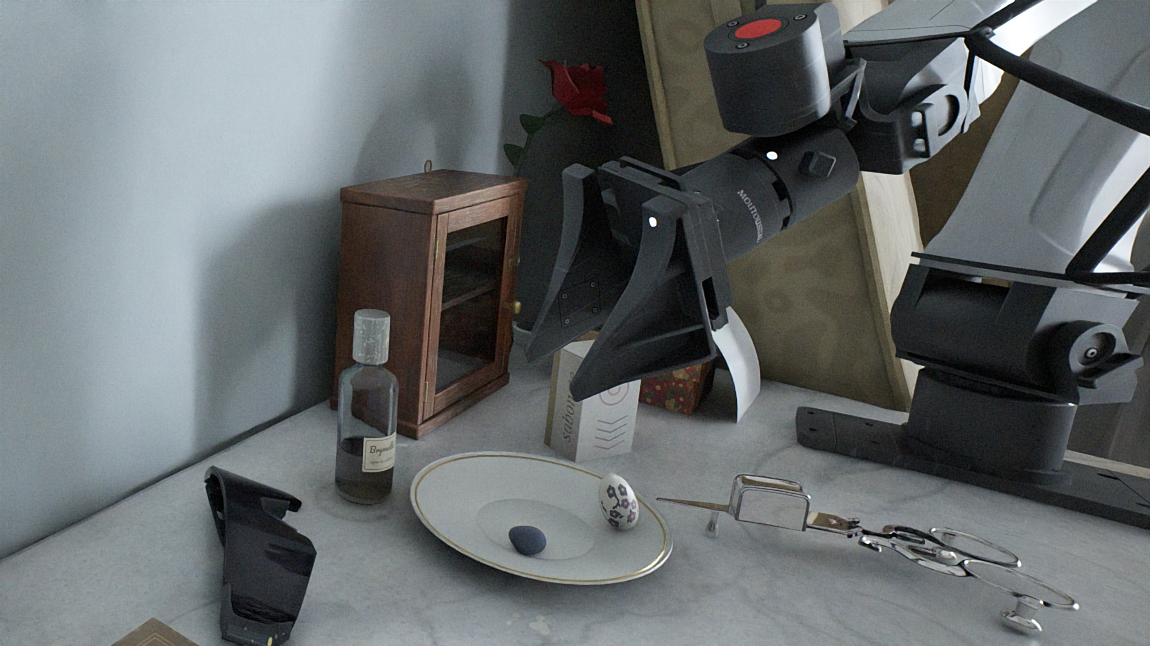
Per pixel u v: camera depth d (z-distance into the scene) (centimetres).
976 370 61.2
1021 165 58.1
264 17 63.6
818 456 64.5
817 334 78.0
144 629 38.7
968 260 58.7
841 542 52.9
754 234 46.6
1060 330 56.7
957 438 61.4
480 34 89.2
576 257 50.8
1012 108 59.1
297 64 67.4
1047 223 56.9
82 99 52.3
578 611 46.4
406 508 57.2
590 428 63.5
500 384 77.6
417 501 54.8
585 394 48.2
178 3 57.0
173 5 56.7
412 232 64.8
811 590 48.0
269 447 65.7
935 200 140.9
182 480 60.5
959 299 59.5
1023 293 56.8
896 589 48.6
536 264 110.7
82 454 57.1
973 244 59.2
